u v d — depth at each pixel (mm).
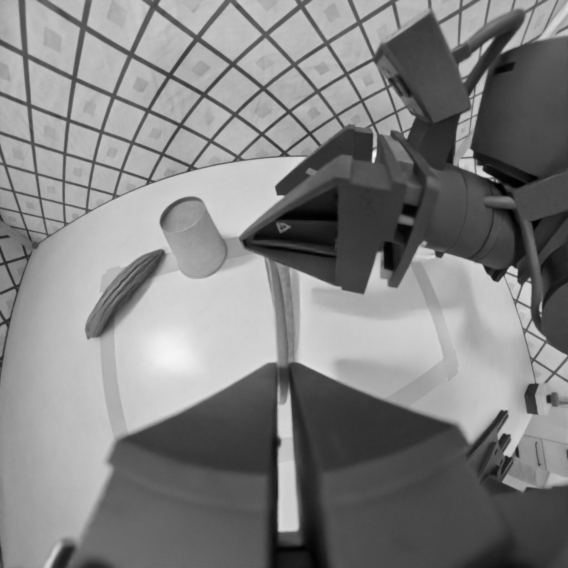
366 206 58
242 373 204
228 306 235
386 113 270
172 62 118
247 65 161
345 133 102
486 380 198
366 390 203
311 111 273
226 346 215
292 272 260
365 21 86
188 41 96
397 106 247
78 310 203
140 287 234
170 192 315
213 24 83
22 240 190
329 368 213
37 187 147
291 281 255
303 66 175
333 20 91
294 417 60
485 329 244
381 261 106
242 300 240
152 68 113
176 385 189
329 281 105
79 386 154
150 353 200
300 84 212
